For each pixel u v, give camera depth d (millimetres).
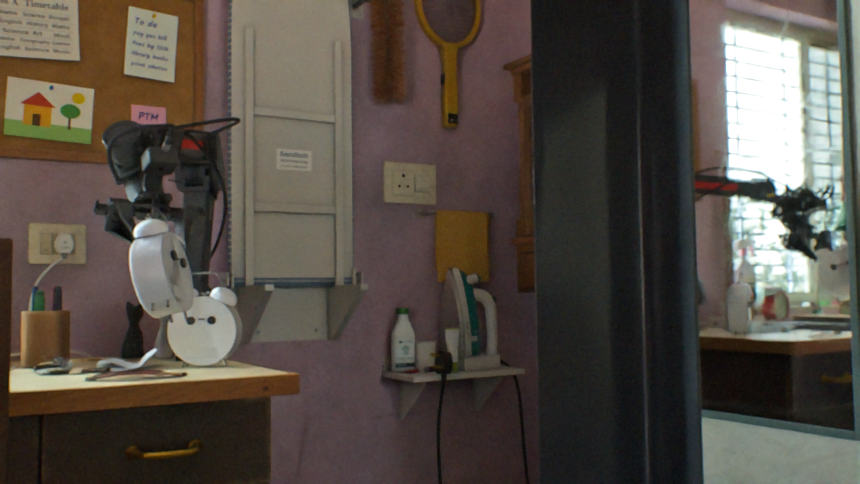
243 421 1264
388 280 2153
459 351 2099
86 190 1788
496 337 2199
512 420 2329
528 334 2375
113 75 1820
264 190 1940
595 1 381
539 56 377
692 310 326
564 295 372
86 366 1465
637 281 375
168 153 1243
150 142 1327
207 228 1588
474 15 2321
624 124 379
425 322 2203
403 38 2146
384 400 2127
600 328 373
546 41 378
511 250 2361
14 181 1717
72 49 1775
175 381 1185
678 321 339
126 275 1820
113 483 1163
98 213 1227
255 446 1271
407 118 2210
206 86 1936
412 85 2224
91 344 1775
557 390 369
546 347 370
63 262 1749
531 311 2386
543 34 378
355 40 2143
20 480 1104
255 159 1933
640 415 372
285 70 1984
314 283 1994
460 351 2094
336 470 2048
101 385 1147
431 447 2190
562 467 367
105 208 1233
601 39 380
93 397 1124
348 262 2041
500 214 2349
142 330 1831
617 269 375
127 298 1818
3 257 1003
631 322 374
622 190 377
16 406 1076
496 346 2198
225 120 1406
